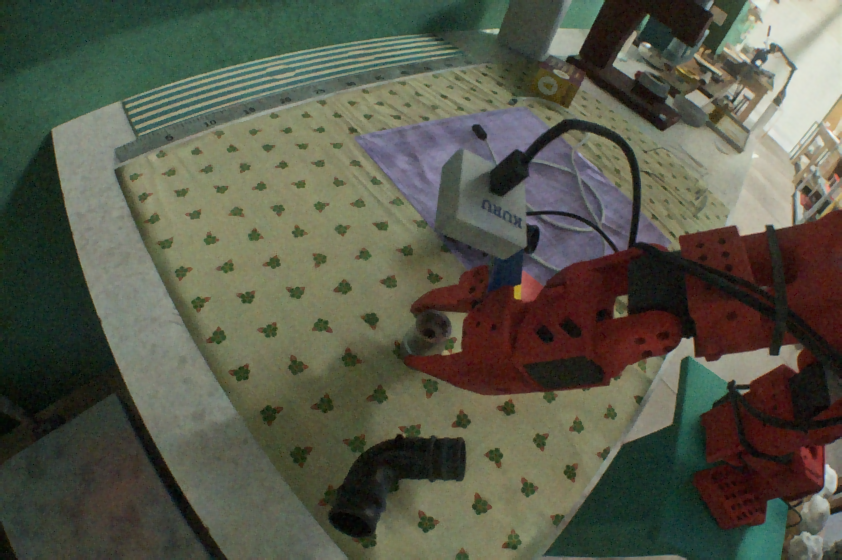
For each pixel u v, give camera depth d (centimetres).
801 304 10.9
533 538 23.4
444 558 21.6
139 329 25.2
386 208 37.9
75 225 28.3
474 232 15.1
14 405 36.3
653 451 32.9
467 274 22.8
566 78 58.7
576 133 57.7
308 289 30.8
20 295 43.7
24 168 34.0
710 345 13.2
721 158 74.3
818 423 12.7
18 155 32.3
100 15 29.8
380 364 28.6
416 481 24.3
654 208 51.1
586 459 27.6
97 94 36.4
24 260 41.4
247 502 21.0
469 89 57.2
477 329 20.3
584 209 45.8
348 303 31.0
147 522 40.9
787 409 16.9
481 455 26.3
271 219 33.9
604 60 75.5
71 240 46.6
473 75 60.8
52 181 38.6
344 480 21.3
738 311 12.1
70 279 50.5
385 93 50.8
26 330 48.0
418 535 22.2
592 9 100.6
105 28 31.4
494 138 50.0
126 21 32.7
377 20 59.0
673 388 138.8
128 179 32.6
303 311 29.6
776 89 489.0
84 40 30.4
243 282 29.7
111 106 38.3
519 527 23.7
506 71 65.5
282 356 27.1
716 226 54.2
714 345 13.1
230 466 22.0
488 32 77.6
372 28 59.7
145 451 46.7
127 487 42.6
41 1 22.9
